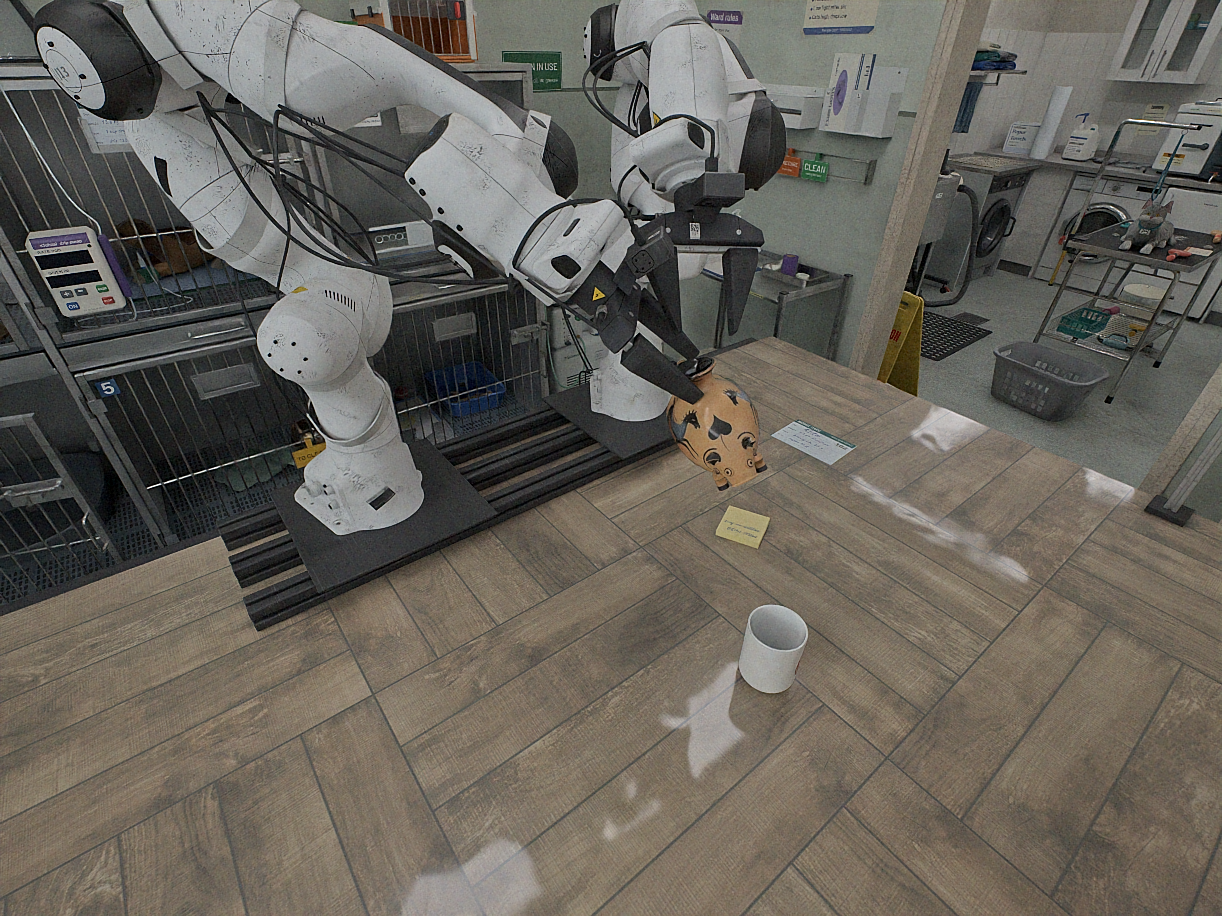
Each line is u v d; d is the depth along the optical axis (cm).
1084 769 70.8
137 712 74.8
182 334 170.4
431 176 51.0
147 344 166.5
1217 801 68.0
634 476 117.4
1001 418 317.2
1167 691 79.7
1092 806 67.3
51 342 154.4
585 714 75.7
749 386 149.1
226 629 85.5
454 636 85.2
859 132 214.2
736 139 70.4
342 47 56.4
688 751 71.9
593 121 290.0
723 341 310.2
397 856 62.1
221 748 71.2
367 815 65.4
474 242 55.1
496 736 73.1
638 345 53.9
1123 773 70.5
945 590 94.0
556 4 254.5
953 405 327.9
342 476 92.3
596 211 50.9
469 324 222.1
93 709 75.0
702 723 74.9
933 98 194.2
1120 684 80.5
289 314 71.8
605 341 55.4
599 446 125.9
